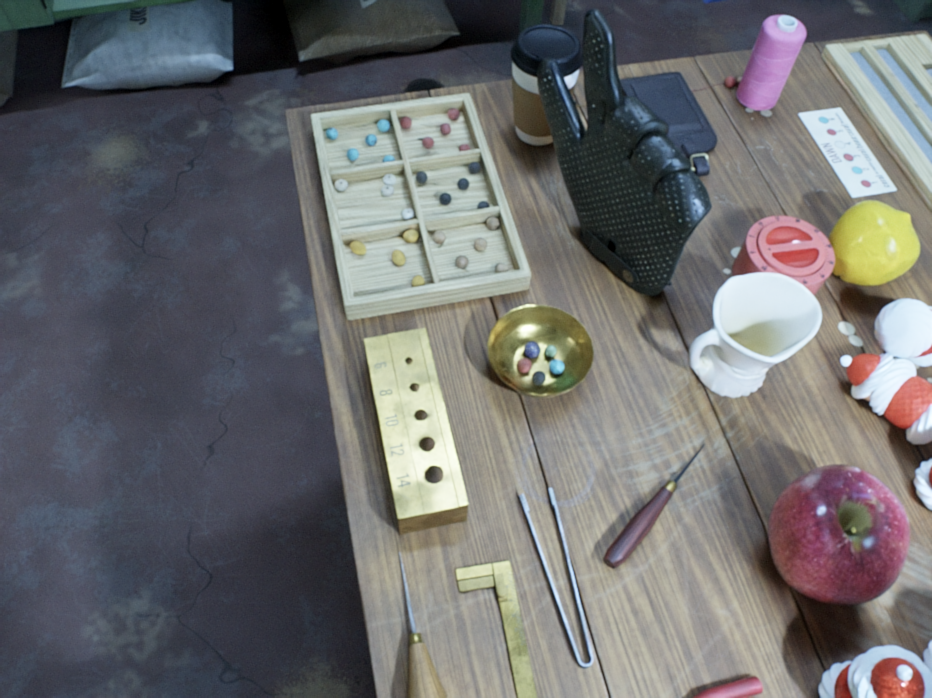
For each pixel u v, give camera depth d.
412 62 2.055
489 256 0.695
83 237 1.719
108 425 1.480
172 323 1.605
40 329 1.590
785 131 0.800
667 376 0.641
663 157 0.590
